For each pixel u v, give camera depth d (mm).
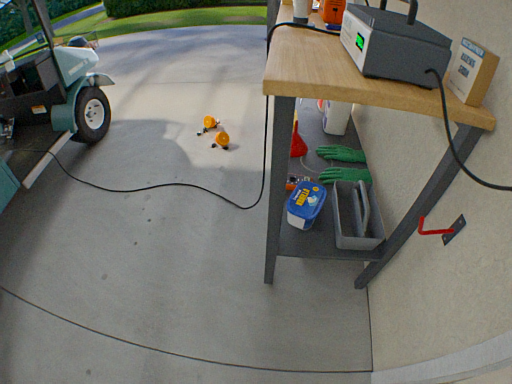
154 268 1115
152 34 4274
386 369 707
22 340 791
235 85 2375
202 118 1962
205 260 1150
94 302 981
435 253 586
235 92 2267
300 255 842
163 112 2052
